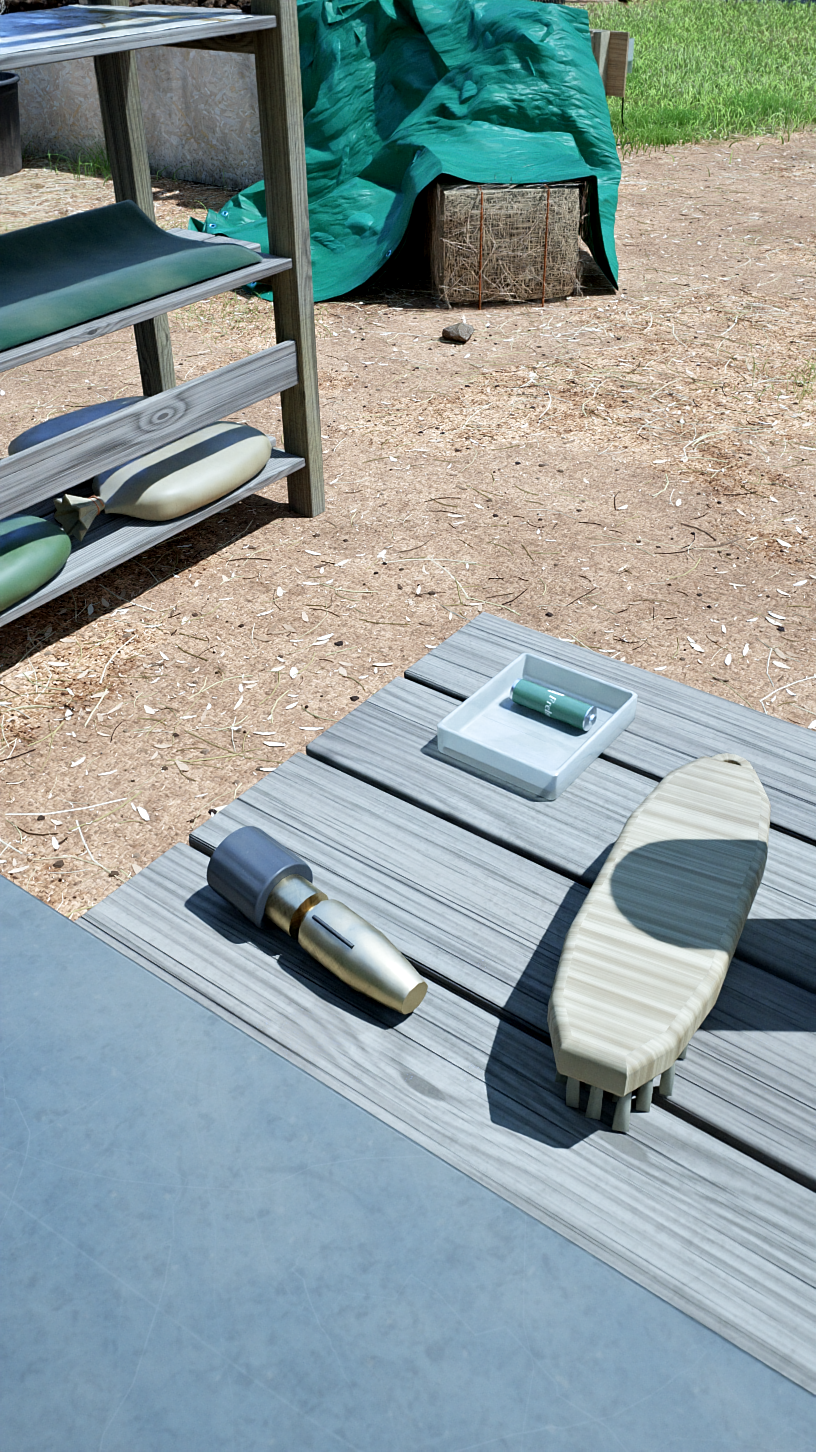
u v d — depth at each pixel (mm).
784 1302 399
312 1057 484
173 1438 204
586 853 580
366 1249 232
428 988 513
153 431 2150
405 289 3940
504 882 565
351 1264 229
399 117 4457
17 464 1935
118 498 2251
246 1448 203
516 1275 227
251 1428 205
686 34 9084
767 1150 447
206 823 602
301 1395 210
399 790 624
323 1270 228
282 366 2367
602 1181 437
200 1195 242
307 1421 206
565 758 641
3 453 2904
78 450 2026
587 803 610
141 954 531
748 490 2674
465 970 521
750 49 8595
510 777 628
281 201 2229
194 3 4966
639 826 524
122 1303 224
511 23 4138
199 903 556
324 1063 482
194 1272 228
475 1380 211
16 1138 253
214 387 2235
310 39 4478
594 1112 456
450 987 519
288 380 2395
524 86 4091
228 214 4612
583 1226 423
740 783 546
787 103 6723
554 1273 227
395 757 644
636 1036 431
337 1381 212
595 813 604
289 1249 232
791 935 534
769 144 5835
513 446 2888
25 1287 226
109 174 5467
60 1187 244
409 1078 475
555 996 448
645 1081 432
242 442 2397
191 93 5091
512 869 572
